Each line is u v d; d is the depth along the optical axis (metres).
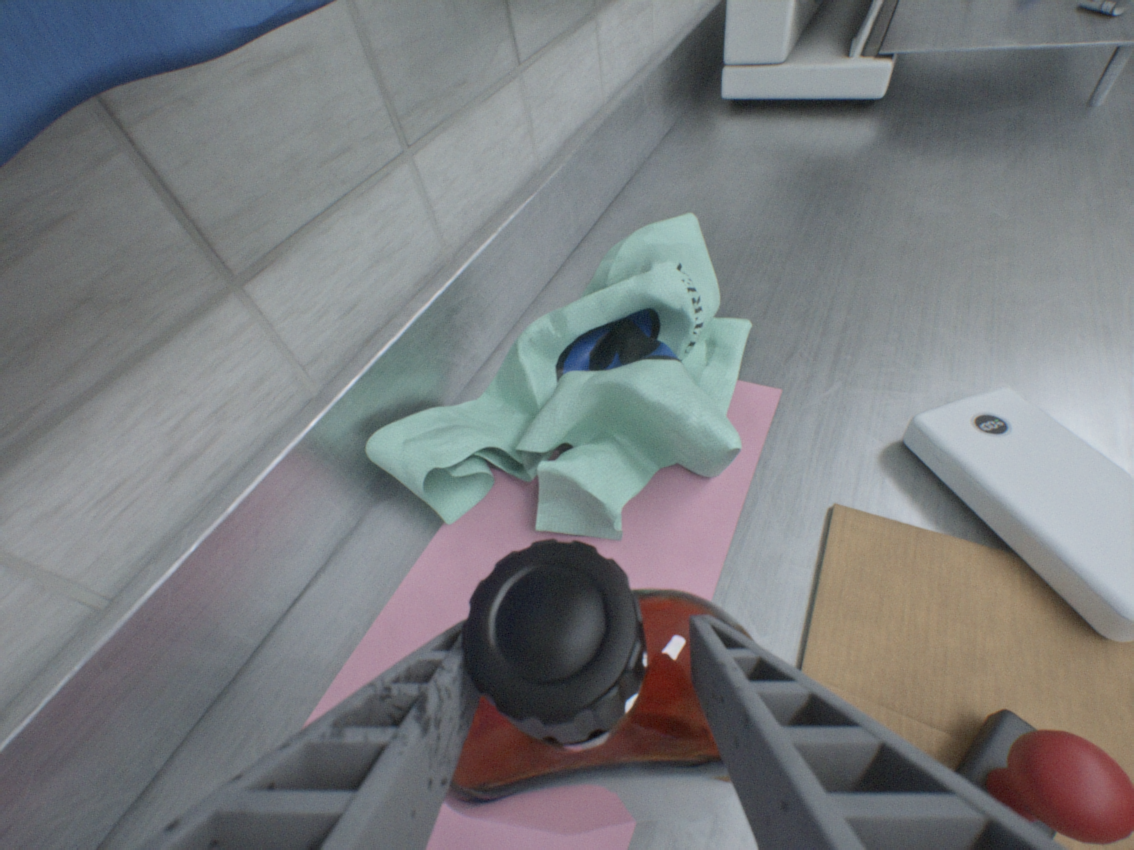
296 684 0.304
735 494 0.333
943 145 0.562
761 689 0.076
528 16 0.426
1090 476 0.274
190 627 0.280
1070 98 0.580
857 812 0.050
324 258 0.318
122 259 0.230
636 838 0.233
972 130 0.572
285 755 0.062
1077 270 0.410
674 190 0.600
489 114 0.415
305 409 0.325
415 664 0.089
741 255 0.498
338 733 0.067
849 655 0.261
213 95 0.244
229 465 0.299
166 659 0.272
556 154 0.515
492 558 0.334
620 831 0.234
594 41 0.523
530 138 0.474
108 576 0.258
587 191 0.545
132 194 0.227
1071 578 0.248
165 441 0.265
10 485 0.216
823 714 0.072
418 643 0.307
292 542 0.325
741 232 0.522
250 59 0.254
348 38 0.295
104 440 0.242
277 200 0.284
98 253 0.222
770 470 0.342
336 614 0.329
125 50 0.145
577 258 0.543
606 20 0.533
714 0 0.756
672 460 0.340
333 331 0.338
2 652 0.228
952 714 0.238
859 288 0.440
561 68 0.485
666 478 0.351
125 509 0.257
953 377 0.364
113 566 0.259
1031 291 0.404
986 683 0.244
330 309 0.331
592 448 0.322
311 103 0.286
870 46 0.616
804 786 0.054
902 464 0.328
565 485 0.302
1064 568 0.250
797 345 0.410
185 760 0.288
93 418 0.236
